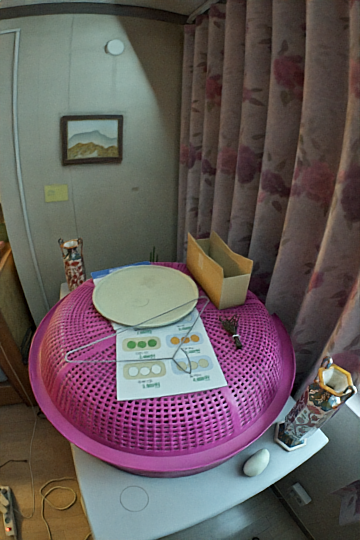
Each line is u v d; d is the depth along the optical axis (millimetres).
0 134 840
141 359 466
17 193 1004
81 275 958
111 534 291
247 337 555
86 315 588
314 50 393
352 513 378
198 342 528
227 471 446
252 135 715
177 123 1175
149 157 1208
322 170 539
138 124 1102
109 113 1019
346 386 383
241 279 615
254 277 840
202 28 780
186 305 634
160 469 340
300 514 710
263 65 597
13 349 1068
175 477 428
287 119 583
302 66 499
